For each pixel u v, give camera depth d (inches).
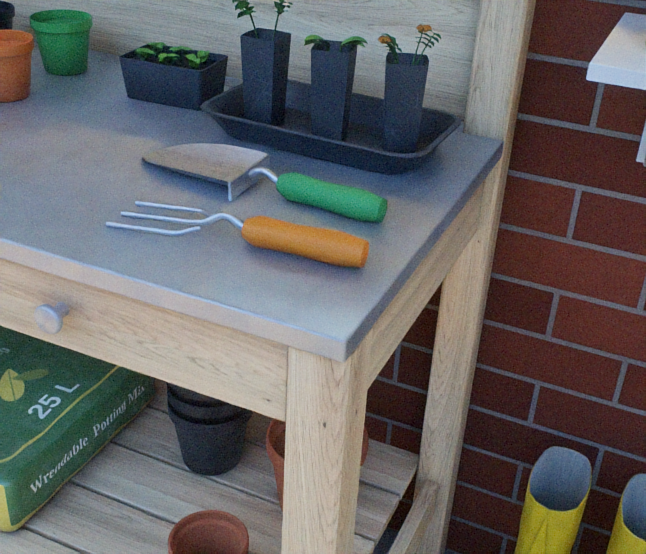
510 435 57.89
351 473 33.58
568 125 47.28
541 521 50.09
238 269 32.52
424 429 56.63
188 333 32.73
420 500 56.60
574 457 52.92
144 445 58.63
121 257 32.84
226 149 40.36
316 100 42.54
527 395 55.96
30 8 56.87
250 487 55.72
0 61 45.39
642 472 54.91
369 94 49.54
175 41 53.37
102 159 40.85
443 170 41.86
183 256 33.16
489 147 44.84
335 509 33.10
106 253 33.05
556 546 50.67
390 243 34.98
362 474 57.30
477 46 44.26
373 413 62.02
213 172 39.80
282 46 42.95
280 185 37.38
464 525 63.08
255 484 55.98
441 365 53.85
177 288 31.10
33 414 54.55
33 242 33.50
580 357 53.17
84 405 55.48
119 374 58.58
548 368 54.44
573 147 47.69
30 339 61.44
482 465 59.98
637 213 47.82
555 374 54.42
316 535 34.10
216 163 40.19
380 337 35.31
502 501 60.64
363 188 39.53
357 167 41.35
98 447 56.85
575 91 46.34
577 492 53.52
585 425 55.14
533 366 54.83
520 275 52.43
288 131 40.97
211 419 53.37
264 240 33.23
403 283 33.75
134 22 54.00
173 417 54.21
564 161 48.25
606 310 51.10
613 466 55.61
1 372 57.88
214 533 48.77
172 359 33.71
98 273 32.20
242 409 54.57
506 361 55.50
